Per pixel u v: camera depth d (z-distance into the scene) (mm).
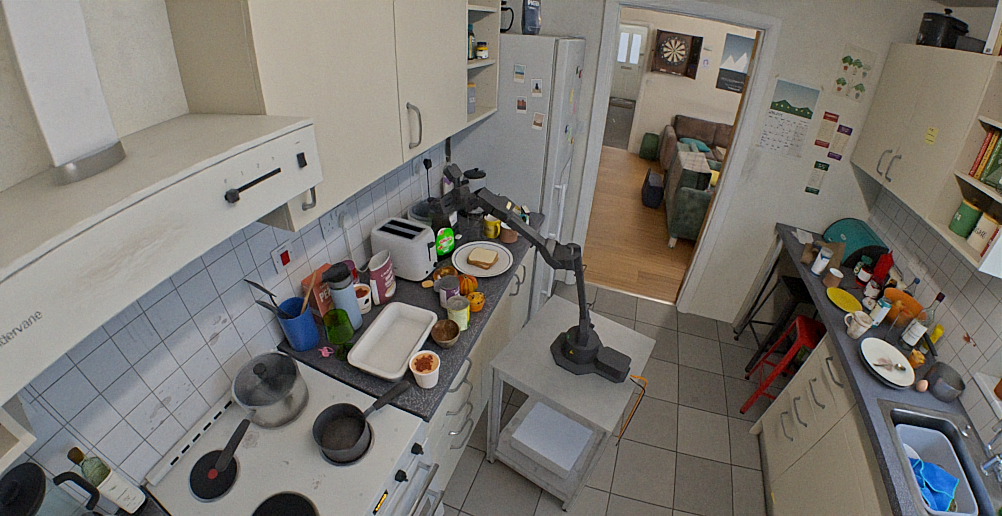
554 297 1596
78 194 332
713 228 2281
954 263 1065
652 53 4981
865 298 1373
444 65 1194
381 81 915
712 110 5069
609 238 3570
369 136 934
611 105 9275
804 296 1875
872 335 1226
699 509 1491
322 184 816
